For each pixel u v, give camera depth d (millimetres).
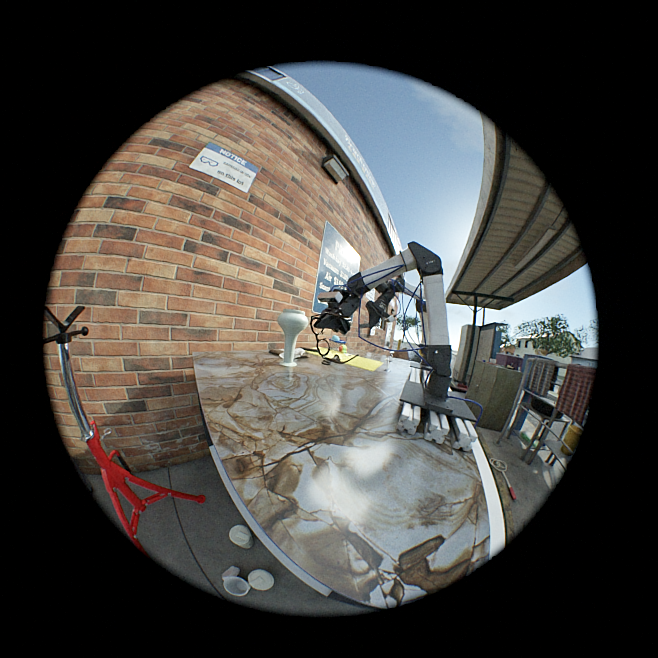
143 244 280
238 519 321
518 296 1617
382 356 1229
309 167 817
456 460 134
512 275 1265
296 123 489
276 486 112
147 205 213
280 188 714
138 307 336
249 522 250
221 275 624
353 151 992
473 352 2743
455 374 3250
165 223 324
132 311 315
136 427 310
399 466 149
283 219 818
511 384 833
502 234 763
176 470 418
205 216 459
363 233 1795
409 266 354
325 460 164
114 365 254
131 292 296
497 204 459
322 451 181
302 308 1141
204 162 299
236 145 352
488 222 743
